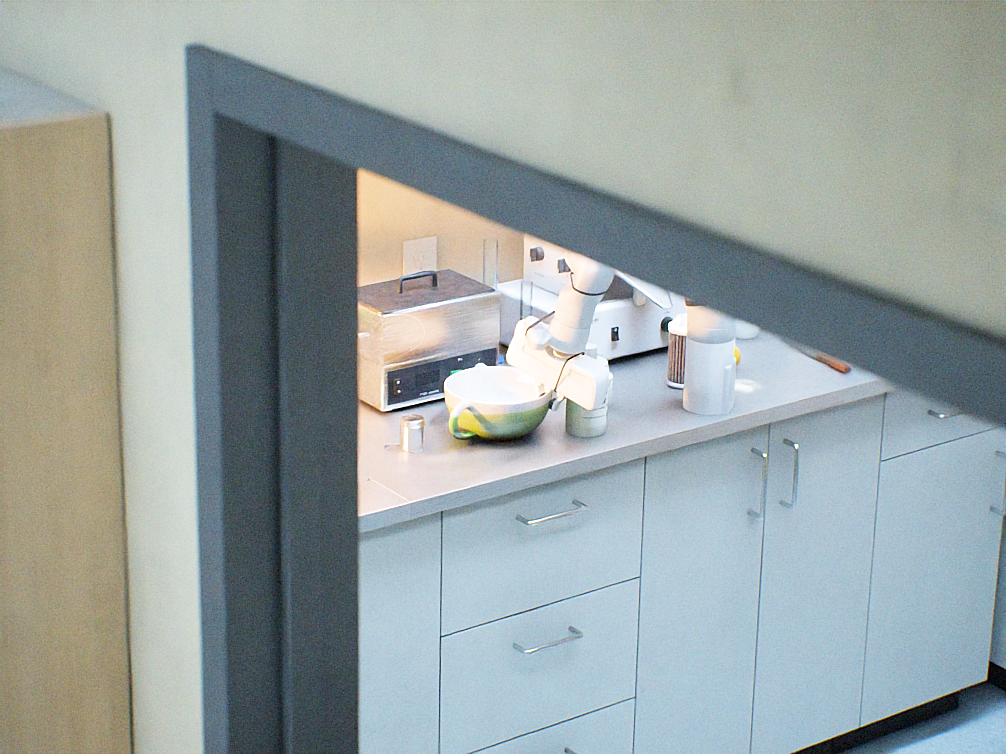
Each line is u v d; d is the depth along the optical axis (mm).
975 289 1138
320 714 1905
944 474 4959
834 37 1184
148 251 1836
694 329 4468
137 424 1909
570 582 4405
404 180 1503
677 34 1281
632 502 4442
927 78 1138
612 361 4784
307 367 1784
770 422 4565
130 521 1953
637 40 1309
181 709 1941
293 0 1594
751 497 4630
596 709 4542
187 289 1796
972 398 1137
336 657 1898
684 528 4544
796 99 1215
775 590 4749
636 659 4574
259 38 1640
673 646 4619
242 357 1763
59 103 1870
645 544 4494
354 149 1544
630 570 4490
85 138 1838
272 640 1855
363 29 1531
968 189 1130
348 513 1864
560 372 4300
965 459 4985
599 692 4533
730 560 4646
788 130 1224
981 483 5040
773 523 4689
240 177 1717
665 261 1306
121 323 1898
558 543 4359
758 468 4619
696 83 1276
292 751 1882
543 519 4264
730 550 4638
